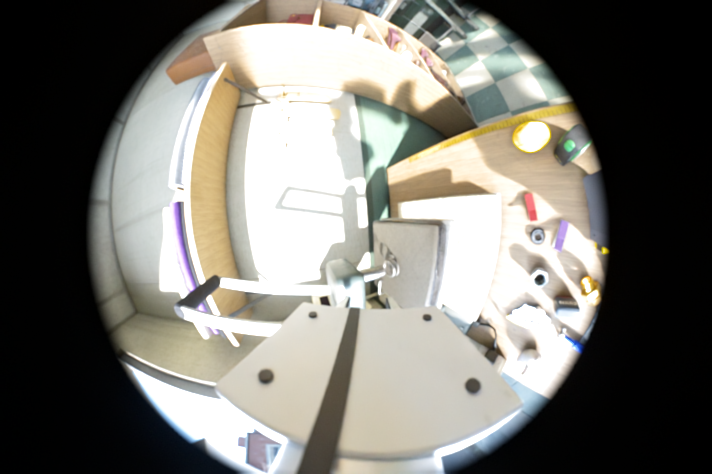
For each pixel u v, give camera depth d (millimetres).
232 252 374
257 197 398
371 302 600
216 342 252
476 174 204
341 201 516
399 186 494
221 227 317
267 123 358
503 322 133
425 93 379
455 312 254
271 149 388
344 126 474
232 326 101
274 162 402
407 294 218
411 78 305
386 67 268
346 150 494
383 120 537
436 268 160
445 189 303
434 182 334
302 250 483
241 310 297
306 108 372
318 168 465
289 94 334
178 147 123
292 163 427
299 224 468
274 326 122
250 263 413
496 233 145
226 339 288
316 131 384
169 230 155
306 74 293
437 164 306
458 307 221
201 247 211
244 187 373
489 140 142
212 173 250
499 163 141
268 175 402
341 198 514
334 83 371
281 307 472
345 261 227
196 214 196
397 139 581
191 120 126
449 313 273
